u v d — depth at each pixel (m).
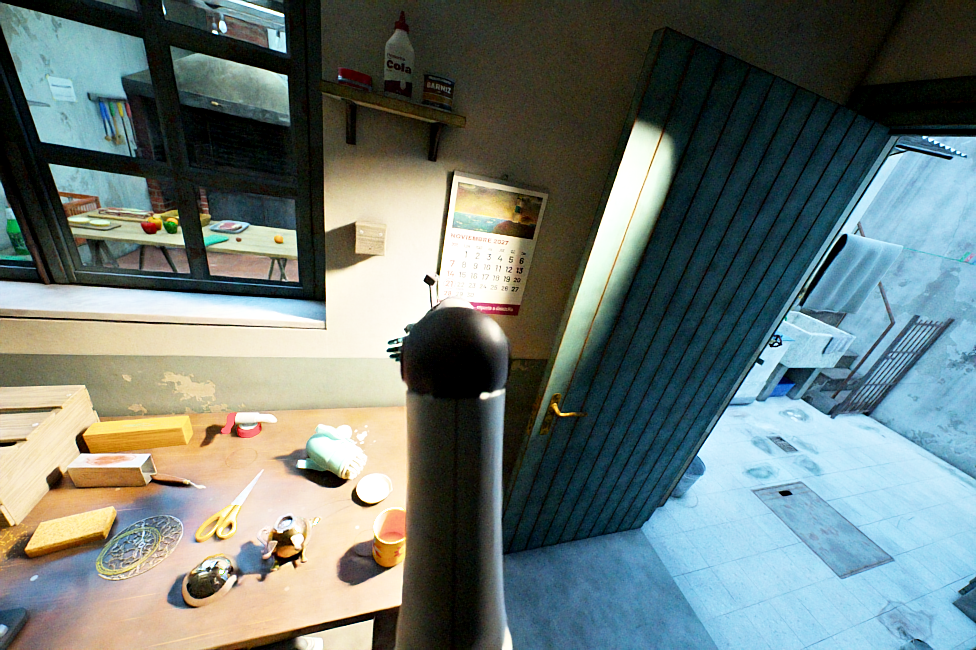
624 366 1.303
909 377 3.655
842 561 2.117
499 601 0.284
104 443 0.899
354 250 0.983
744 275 1.248
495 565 0.282
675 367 1.392
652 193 0.980
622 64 0.945
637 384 1.376
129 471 0.831
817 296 1.587
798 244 1.249
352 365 1.156
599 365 1.262
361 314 1.081
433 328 0.276
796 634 1.685
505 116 0.926
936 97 1.013
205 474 0.915
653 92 0.846
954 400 3.366
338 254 0.976
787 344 3.260
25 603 0.635
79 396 0.885
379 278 1.042
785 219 1.172
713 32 0.972
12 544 0.706
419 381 0.272
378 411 1.248
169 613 0.662
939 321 3.480
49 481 0.807
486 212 1.029
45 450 0.794
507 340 0.310
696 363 1.420
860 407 3.909
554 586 1.656
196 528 0.799
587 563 1.787
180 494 0.858
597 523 1.851
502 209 1.038
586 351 1.208
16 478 0.729
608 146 1.044
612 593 1.681
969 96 0.956
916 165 3.681
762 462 2.813
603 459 1.568
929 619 1.895
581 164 1.048
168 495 0.850
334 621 0.706
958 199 3.403
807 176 1.109
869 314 3.975
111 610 0.650
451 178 0.963
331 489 0.949
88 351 0.916
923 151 2.534
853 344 4.095
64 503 0.790
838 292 1.613
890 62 1.121
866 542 2.289
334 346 1.107
